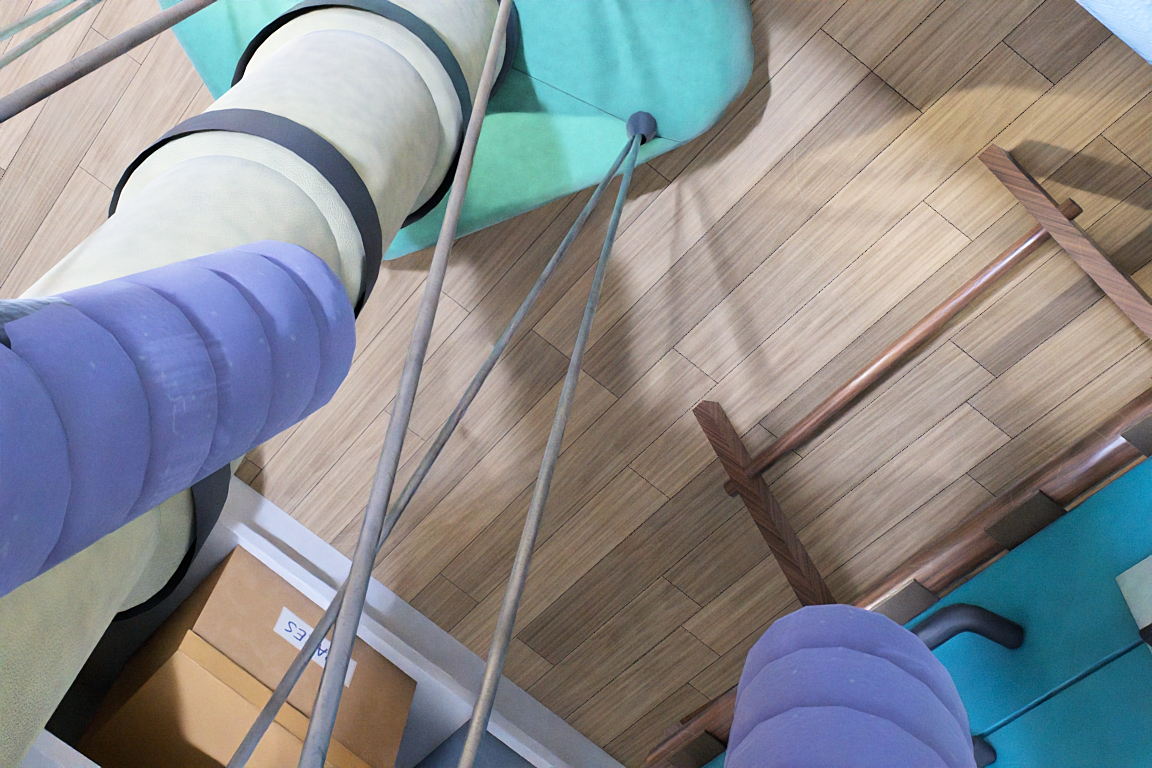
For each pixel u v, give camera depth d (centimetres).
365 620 140.0
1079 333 116.8
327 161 55.6
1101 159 109.2
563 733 151.3
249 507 144.3
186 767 129.3
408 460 140.3
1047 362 118.8
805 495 131.2
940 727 6.0
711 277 122.1
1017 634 66.9
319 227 54.3
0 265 139.7
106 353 5.8
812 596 111.5
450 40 77.3
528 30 95.6
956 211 113.9
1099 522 67.8
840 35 108.9
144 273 6.8
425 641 147.2
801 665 6.3
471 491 140.4
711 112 97.2
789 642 6.7
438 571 146.7
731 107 113.9
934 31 107.2
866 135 112.5
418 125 68.6
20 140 131.7
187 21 101.4
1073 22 104.6
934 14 106.6
